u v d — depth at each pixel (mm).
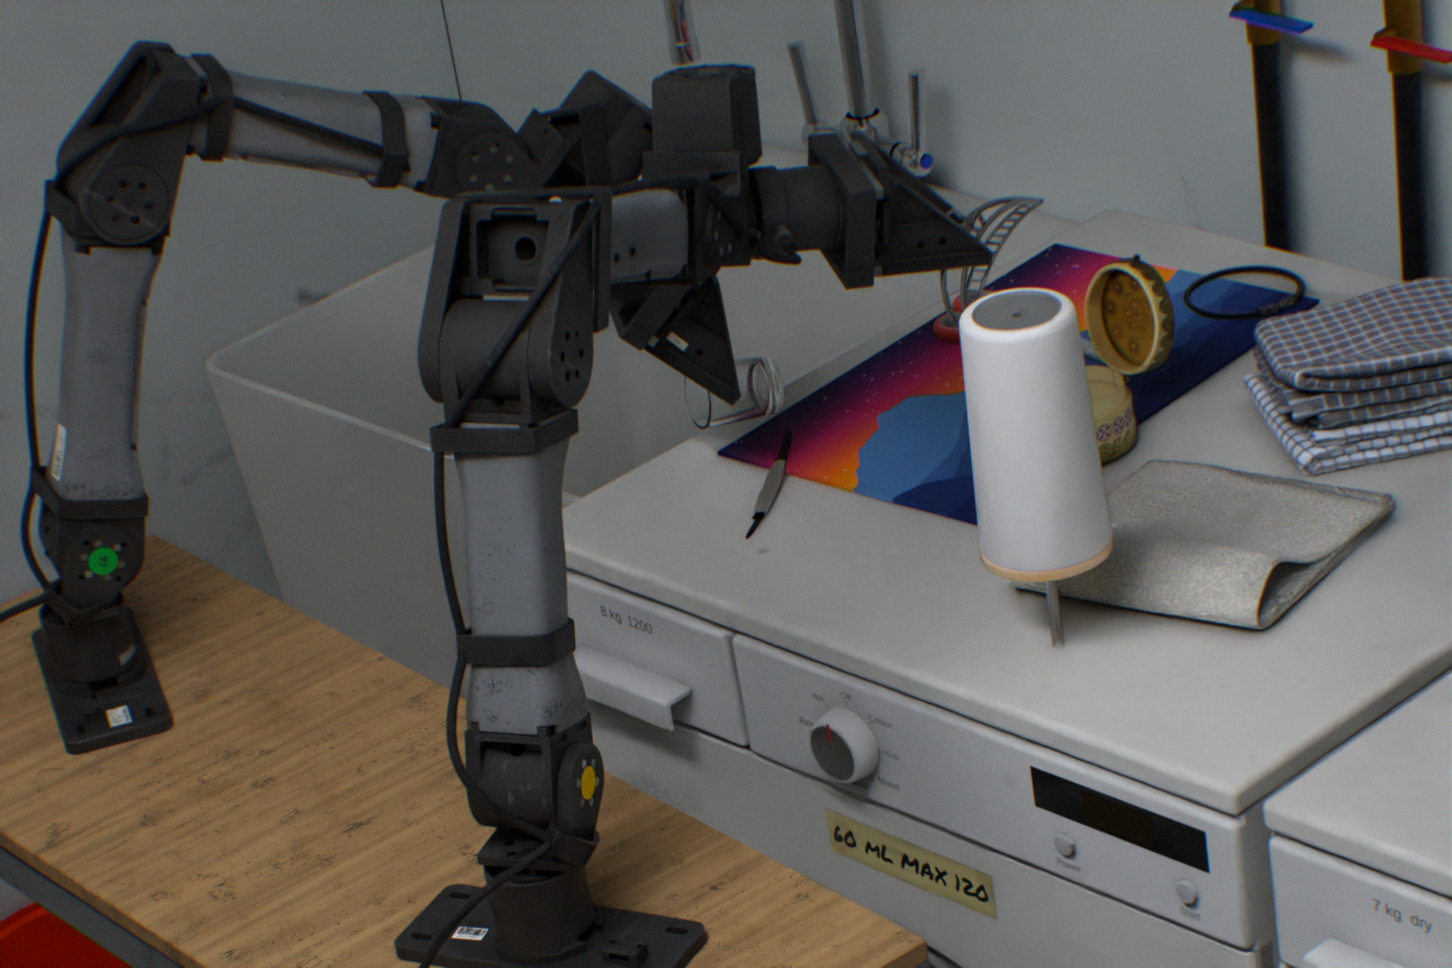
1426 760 2518
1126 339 2961
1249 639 2679
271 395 3442
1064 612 2747
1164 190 3422
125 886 2647
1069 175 3499
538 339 2353
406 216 4098
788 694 2818
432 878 2600
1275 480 2836
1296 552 2735
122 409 2777
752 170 2668
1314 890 2503
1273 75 3220
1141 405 2993
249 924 2584
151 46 2728
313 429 3420
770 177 2662
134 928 2618
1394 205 3238
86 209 2686
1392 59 3108
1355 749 2541
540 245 2406
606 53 3893
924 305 3523
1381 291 2953
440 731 2764
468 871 2601
